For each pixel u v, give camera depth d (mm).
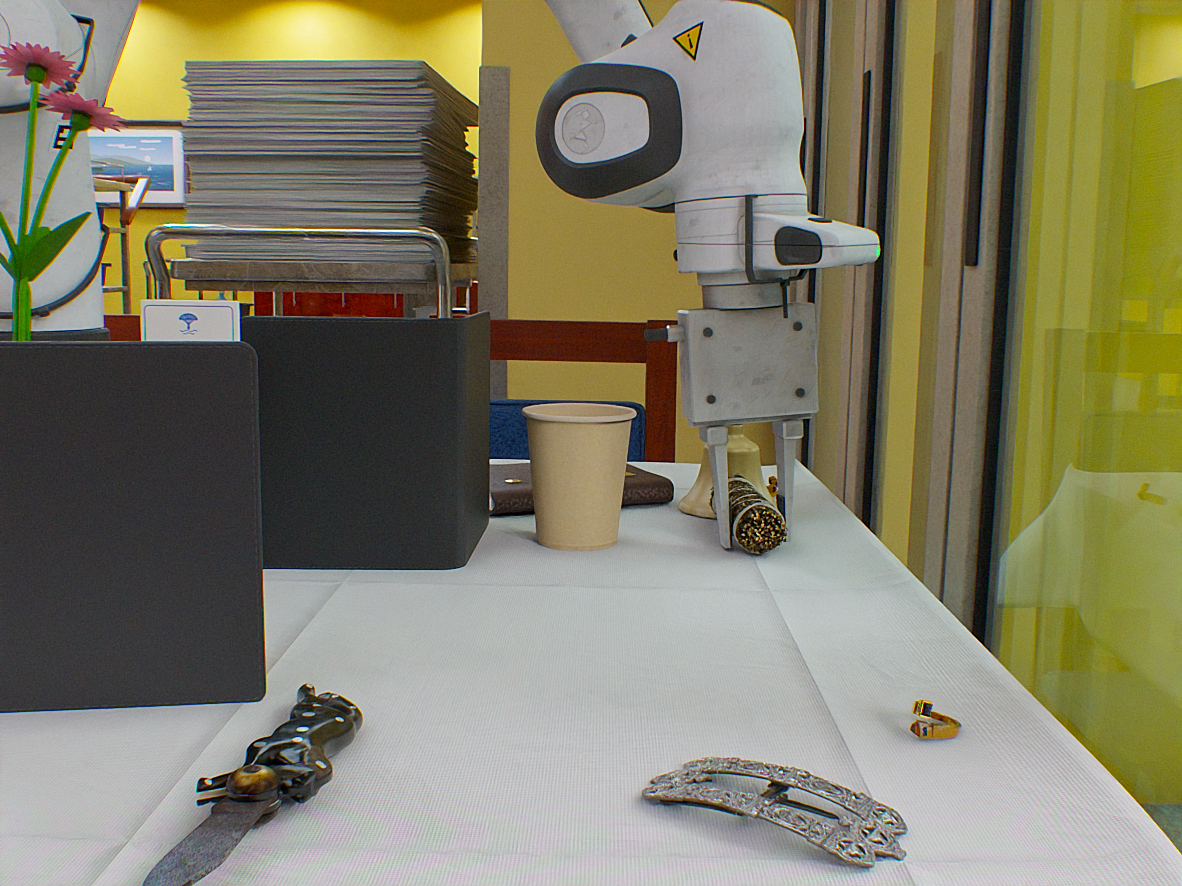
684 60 749
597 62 784
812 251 726
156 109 8238
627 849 395
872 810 411
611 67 769
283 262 1848
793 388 794
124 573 502
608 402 1403
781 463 815
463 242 2281
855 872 381
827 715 517
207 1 8124
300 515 742
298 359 728
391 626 634
